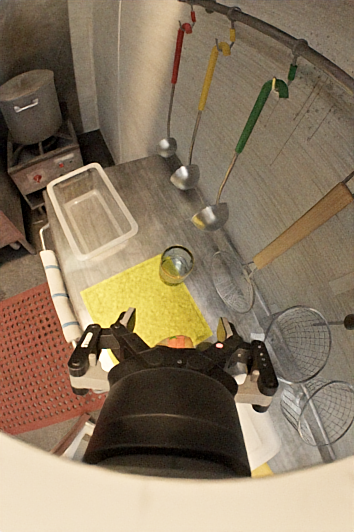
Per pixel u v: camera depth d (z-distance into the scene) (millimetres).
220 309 584
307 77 219
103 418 78
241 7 220
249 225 502
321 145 260
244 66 301
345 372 348
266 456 295
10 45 723
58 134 1127
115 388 96
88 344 146
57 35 845
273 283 497
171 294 574
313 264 365
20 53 815
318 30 158
